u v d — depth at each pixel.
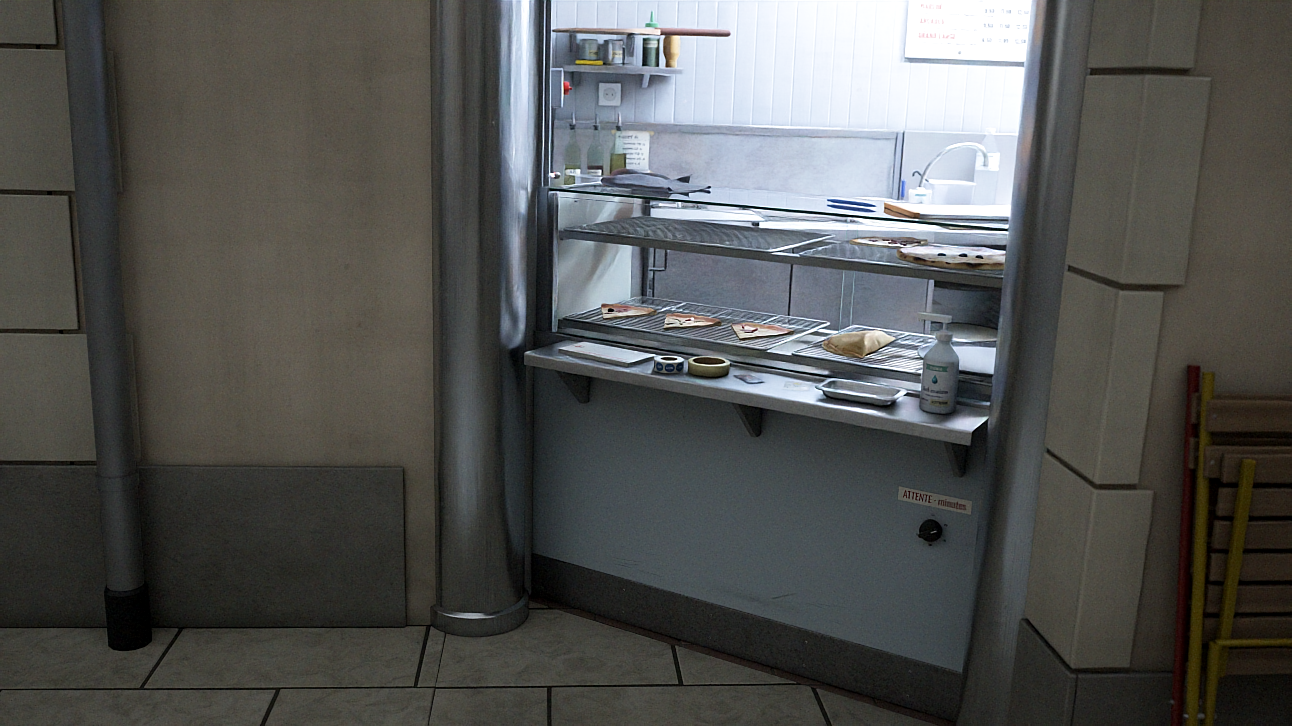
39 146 2.587
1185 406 1.829
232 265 2.692
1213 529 1.769
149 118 2.603
